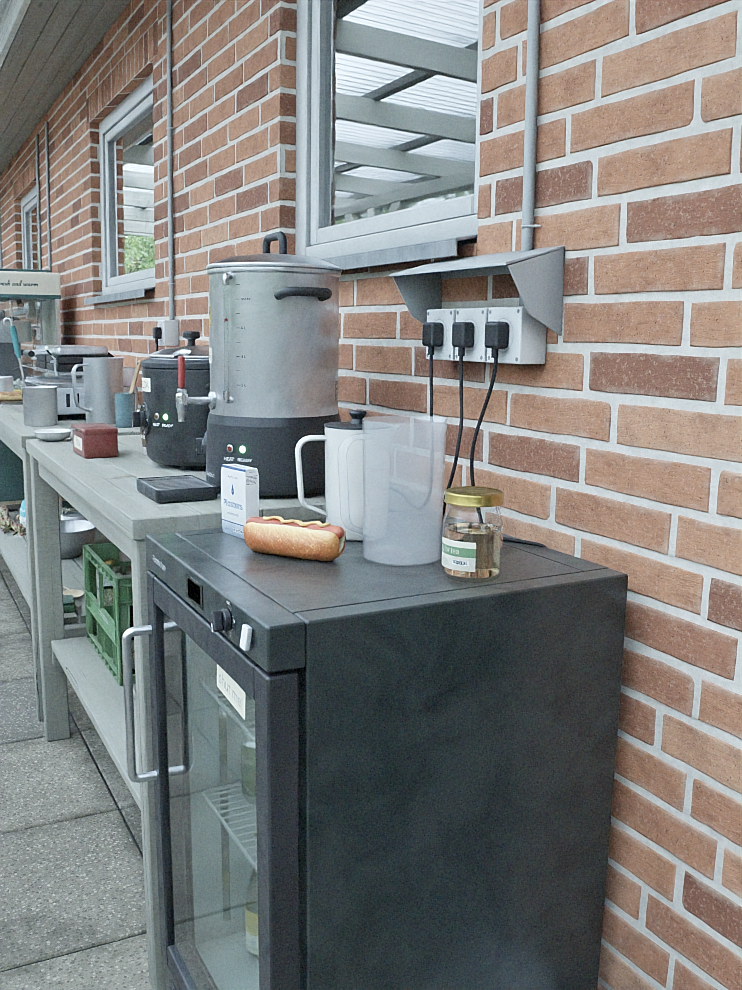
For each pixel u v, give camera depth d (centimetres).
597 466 127.6
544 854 118.6
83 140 419.0
